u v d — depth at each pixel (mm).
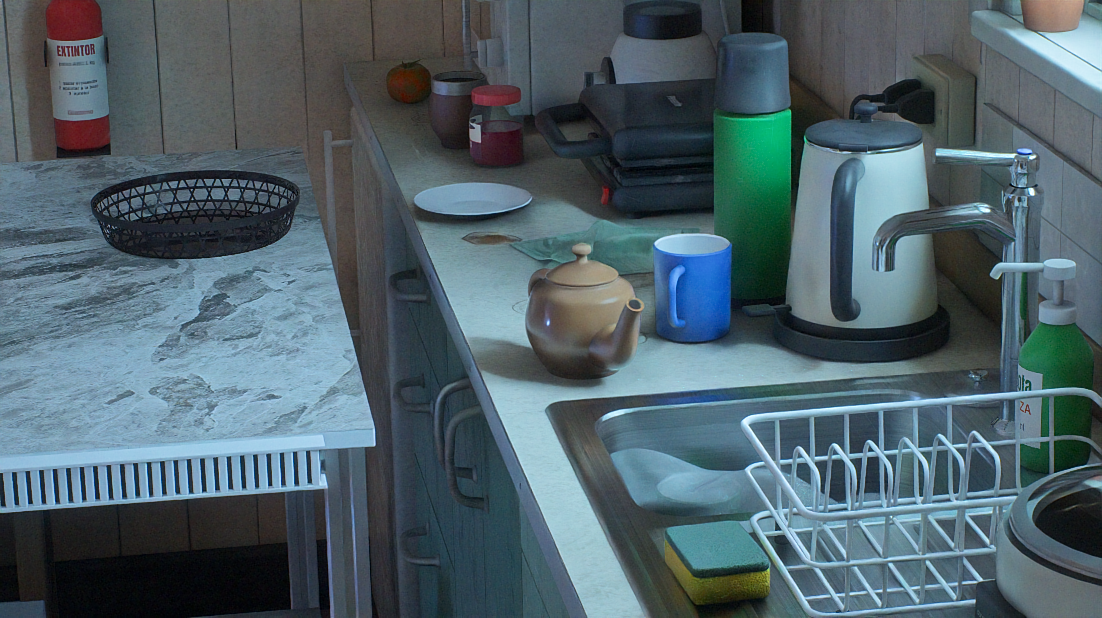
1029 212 2464
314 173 4224
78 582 4338
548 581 2544
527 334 2721
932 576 2235
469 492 3132
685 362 2759
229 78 4158
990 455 2480
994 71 2838
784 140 2868
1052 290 2677
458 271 3084
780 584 2226
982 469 2487
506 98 3498
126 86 4137
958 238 2961
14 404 2716
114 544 4349
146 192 3376
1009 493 2338
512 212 3317
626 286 2712
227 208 3407
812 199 2748
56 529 4325
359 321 4305
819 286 2754
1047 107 2683
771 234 2887
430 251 3163
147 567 4349
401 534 3599
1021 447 2440
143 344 2891
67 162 3649
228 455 2581
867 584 2158
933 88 2931
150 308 3013
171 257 3196
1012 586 1854
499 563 2901
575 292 2685
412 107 3862
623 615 2164
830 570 2251
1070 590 1801
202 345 2883
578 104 3431
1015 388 2516
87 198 3469
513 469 2528
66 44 4015
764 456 2194
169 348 2876
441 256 3143
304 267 3152
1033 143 2702
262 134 4192
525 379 2720
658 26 3535
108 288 3090
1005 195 2469
